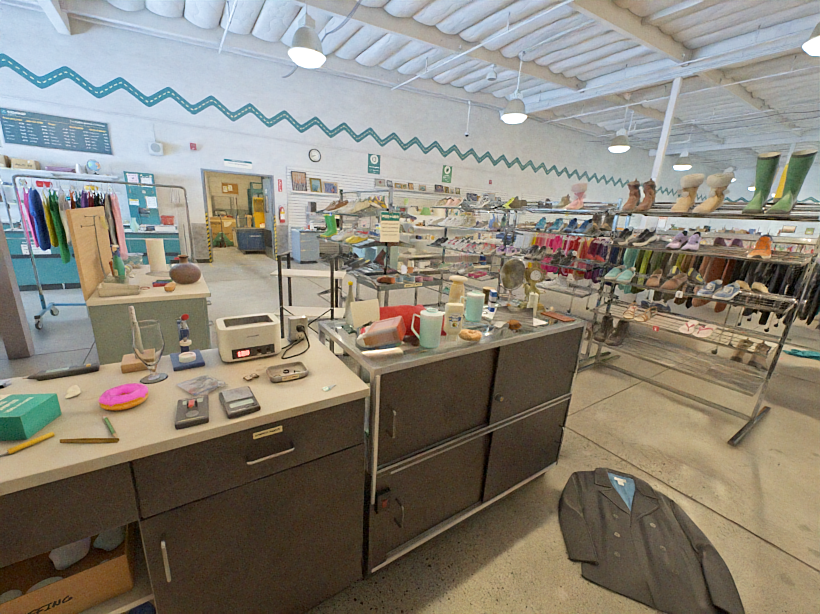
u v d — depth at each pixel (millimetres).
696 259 4107
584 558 1502
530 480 1940
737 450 2342
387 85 9658
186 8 6293
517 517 1722
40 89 6272
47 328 3802
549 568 1478
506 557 1516
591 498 1851
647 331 4877
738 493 1959
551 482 1964
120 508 786
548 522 1703
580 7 5554
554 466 2094
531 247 4261
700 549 1571
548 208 3679
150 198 7241
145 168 7350
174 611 922
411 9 6106
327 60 8146
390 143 10228
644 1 5916
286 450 944
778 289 3668
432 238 8381
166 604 905
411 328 1285
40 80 6244
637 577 1449
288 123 8616
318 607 1287
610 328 3281
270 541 1032
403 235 8291
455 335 1342
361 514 1212
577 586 1411
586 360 3641
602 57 8171
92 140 6802
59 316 4195
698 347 4334
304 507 1069
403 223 8205
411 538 1441
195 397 933
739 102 11079
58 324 3936
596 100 11077
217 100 7720
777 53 6710
